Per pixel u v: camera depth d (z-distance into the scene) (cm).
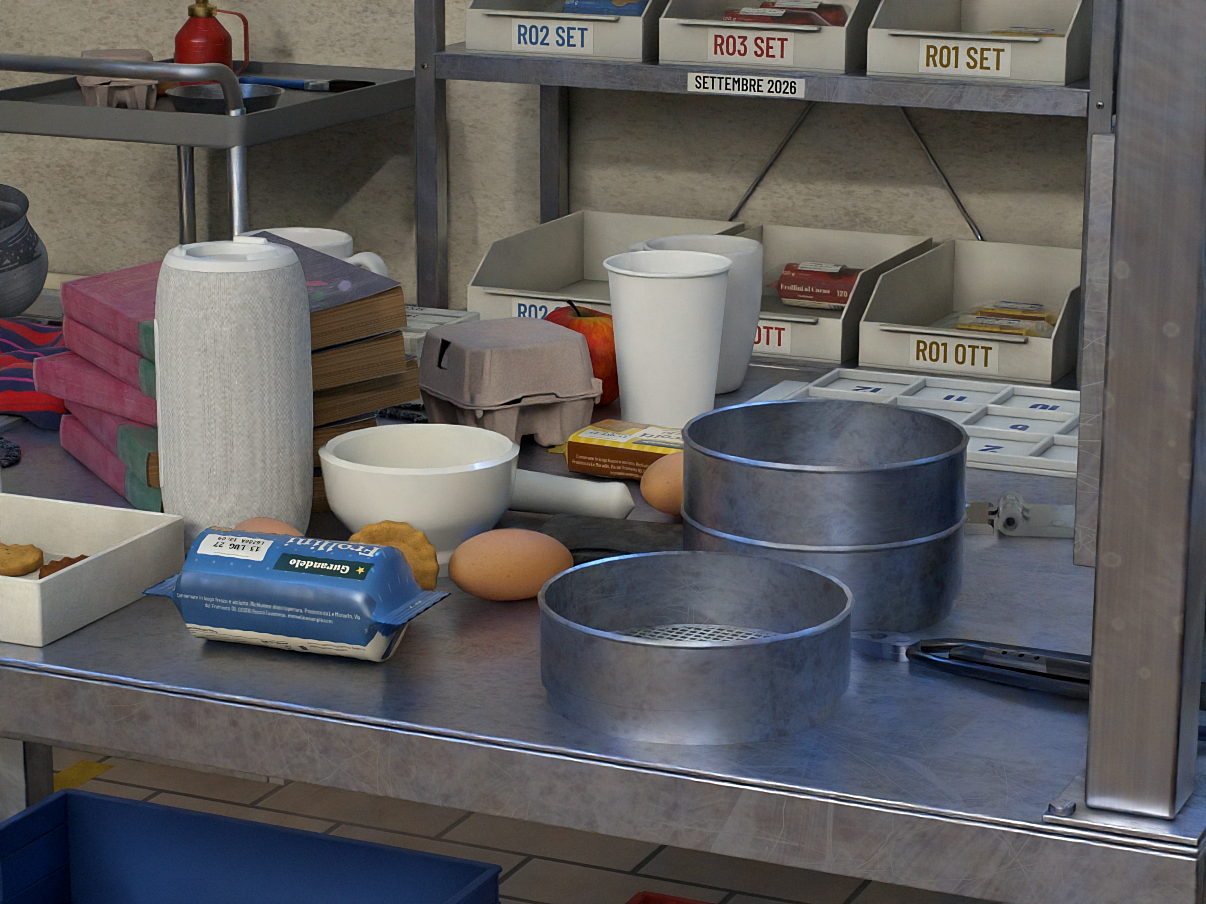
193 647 149.6
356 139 419.7
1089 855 125.7
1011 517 170.7
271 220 428.6
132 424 177.5
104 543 163.2
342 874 232.3
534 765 136.2
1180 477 121.9
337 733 140.4
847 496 149.1
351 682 144.3
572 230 400.8
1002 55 338.5
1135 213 120.2
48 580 149.4
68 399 183.4
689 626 149.3
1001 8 372.9
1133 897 125.3
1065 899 126.6
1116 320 121.5
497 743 136.9
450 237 416.9
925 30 362.8
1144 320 121.0
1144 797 125.7
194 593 147.5
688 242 209.2
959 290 383.7
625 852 349.4
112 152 437.5
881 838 129.6
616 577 147.7
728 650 134.5
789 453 163.6
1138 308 121.0
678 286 190.2
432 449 168.4
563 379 188.2
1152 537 122.9
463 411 187.0
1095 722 125.8
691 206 400.4
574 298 366.8
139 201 437.4
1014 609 156.5
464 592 159.2
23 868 237.3
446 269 375.8
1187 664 124.6
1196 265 119.6
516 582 155.6
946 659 145.3
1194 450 121.6
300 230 211.3
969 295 383.3
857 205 390.4
